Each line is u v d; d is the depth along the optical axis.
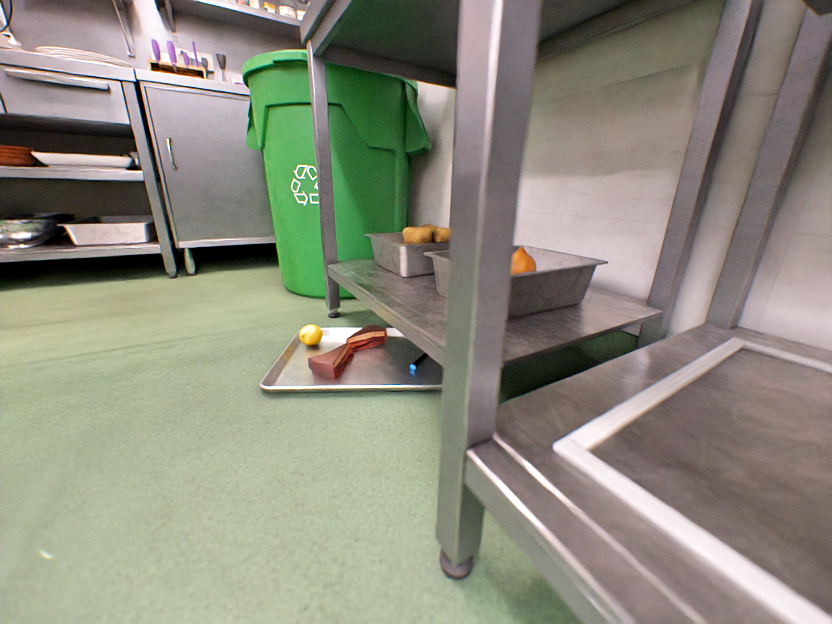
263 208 1.753
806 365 0.486
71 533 0.430
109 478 0.512
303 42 0.923
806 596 0.205
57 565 0.394
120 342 0.958
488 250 0.258
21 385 0.744
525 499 0.266
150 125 1.435
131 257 2.072
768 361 0.499
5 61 1.187
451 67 1.085
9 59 1.190
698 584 0.210
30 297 1.323
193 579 0.383
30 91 1.242
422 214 1.625
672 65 0.684
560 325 0.621
